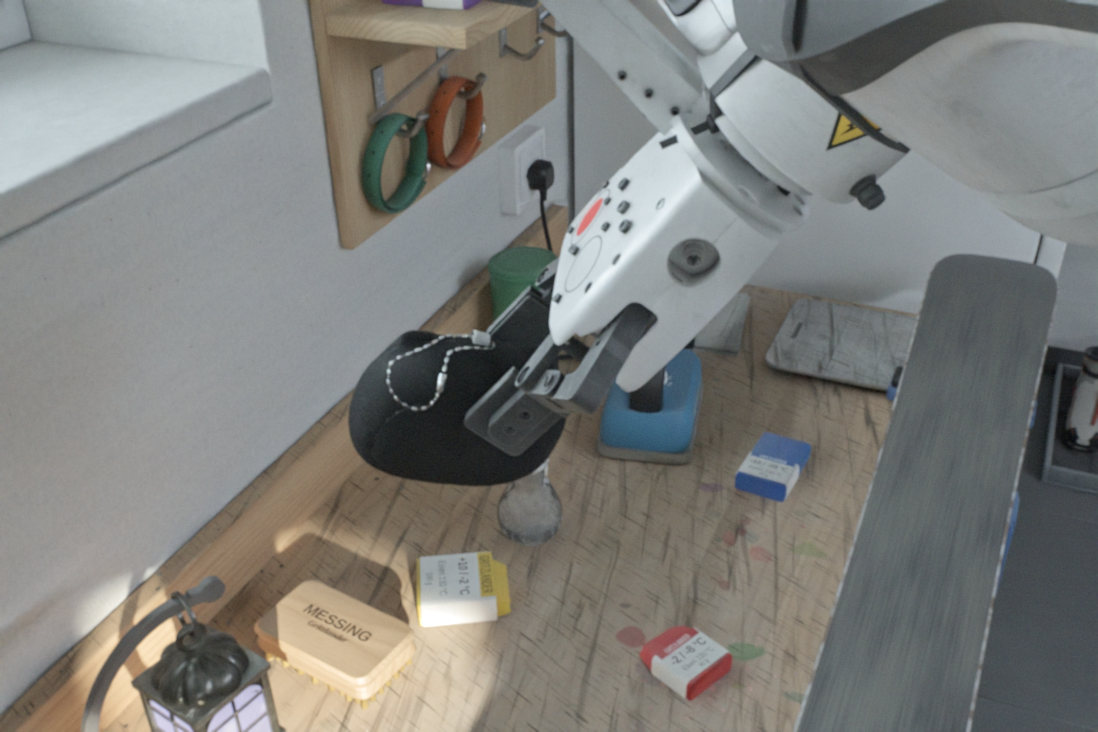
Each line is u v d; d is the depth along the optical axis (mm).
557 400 467
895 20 255
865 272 1426
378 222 1084
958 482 867
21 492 763
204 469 942
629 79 430
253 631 943
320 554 1023
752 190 438
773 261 1473
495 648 919
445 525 1053
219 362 931
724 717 852
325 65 959
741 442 1152
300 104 958
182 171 842
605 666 899
